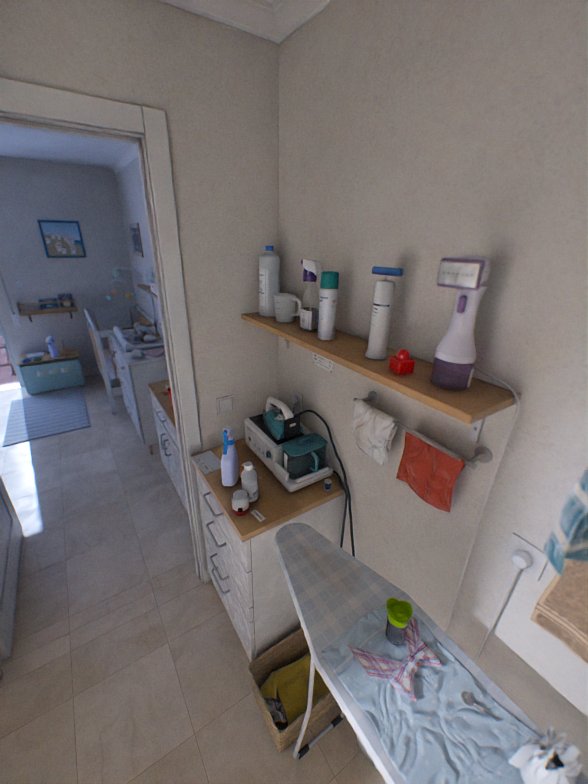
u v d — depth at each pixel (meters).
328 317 1.082
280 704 1.388
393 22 0.829
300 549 1.109
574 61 0.580
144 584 1.937
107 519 2.366
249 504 1.288
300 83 1.140
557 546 0.532
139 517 2.389
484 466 0.877
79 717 1.403
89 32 0.928
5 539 1.903
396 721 0.720
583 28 0.563
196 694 1.482
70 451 3.079
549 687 0.856
